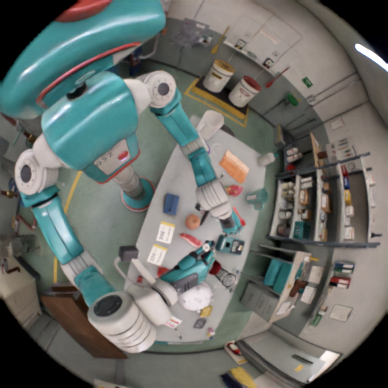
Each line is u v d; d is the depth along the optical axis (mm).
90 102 117
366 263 512
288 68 1202
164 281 133
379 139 561
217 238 729
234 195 754
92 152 171
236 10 545
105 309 67
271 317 987
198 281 157
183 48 1438
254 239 1894
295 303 1164
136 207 1248
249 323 1623
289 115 2125
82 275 140
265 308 1159
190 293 534
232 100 1971
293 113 2027
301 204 1753
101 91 124
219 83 1705
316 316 662
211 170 307
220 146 839
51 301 407
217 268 624
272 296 1208
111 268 1141
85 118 122
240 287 1679
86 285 113
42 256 741
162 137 1619
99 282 124
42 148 100
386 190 480
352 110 1025
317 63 819
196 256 169
